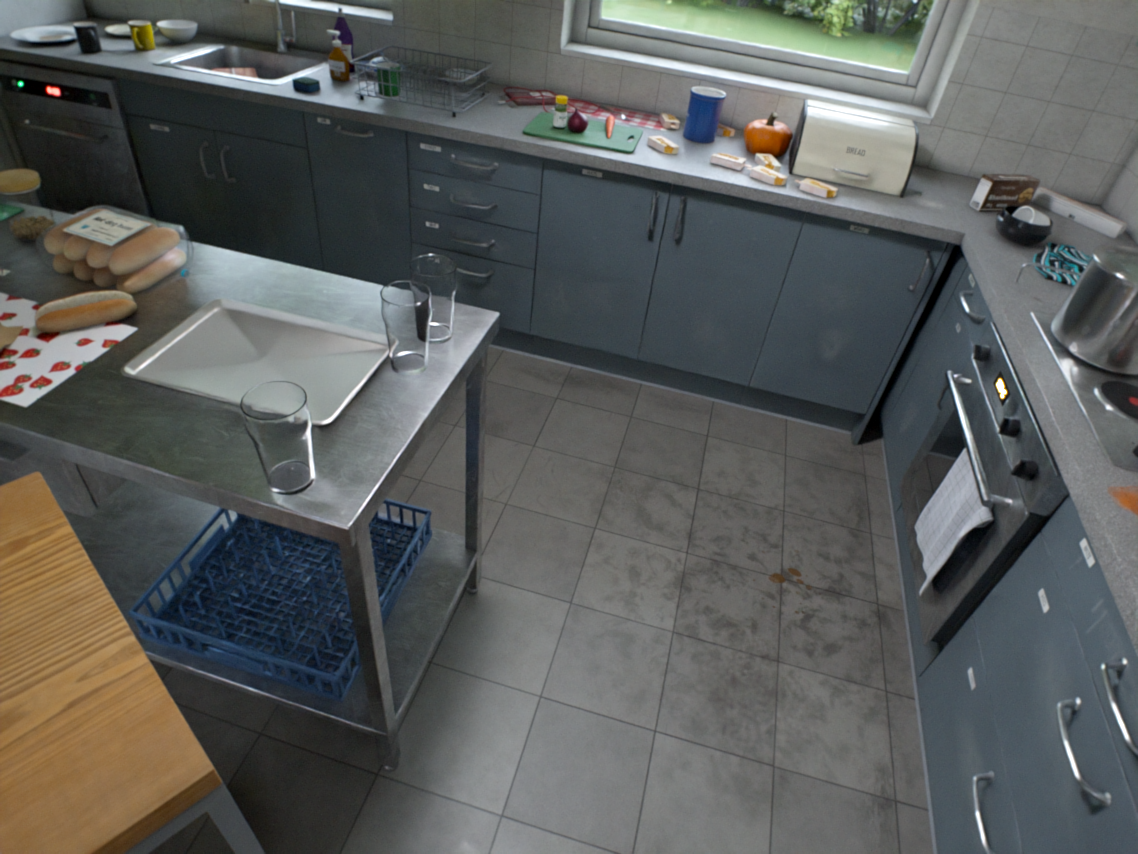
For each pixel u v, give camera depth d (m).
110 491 1.169
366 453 1.053
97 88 2.513
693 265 2.374
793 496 2.394
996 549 1.413
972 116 2.367
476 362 1.335
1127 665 1.014
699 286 2.416
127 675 0.656
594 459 2.428
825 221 2.167
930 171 2.481
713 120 2.363
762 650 1.901
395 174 2.449
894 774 1.664
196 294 1.341
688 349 2.584
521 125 2.342
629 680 1.788
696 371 2.634
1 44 2.518
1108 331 1.432
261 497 0.962
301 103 2.329
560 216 2.389
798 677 1.847
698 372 2.634
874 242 2.167
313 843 1.414
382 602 1.644
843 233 2.175
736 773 1.628
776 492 2.400
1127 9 2.075
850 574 2.147
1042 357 1.503
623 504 2.275
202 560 1.663
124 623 0.698
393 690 1.489
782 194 2.112
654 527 2.211
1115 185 2.363
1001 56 2.237
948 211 2.168
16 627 0.679
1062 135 2.328
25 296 1.274
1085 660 1.113
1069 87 2.238
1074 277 1.854
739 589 2.056
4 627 0.677
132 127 2.604
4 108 2.701
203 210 2.762
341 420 1.104
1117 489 1.172
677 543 2.170
